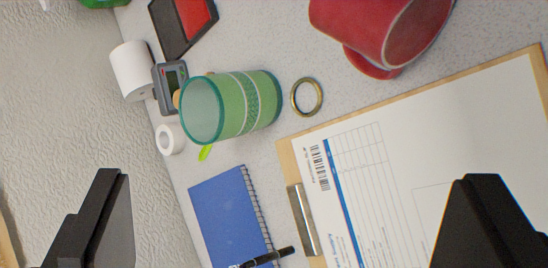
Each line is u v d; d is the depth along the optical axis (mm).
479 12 551
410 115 623
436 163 612
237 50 825
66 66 1024
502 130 553
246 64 816
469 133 578
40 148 969
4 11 1000
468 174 127
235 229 906
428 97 603
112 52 993
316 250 769
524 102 533
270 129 805
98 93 1038
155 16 969
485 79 555
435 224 629
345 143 700
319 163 741
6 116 957
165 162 1055
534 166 539
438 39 586
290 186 778
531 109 530
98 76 1046
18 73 984
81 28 1054
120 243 140
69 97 1013
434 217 628
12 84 975
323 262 777
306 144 752
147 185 1036
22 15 1012
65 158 983
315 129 734
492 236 111
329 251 763
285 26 742
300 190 770
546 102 520
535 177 540
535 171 539
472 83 565
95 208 129
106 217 128
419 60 606
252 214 862
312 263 795
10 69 980
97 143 1015
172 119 1002
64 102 1007
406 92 622
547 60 516
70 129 999
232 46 832
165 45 964
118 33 1085
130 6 1032
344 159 707
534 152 536
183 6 883
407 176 643
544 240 119
